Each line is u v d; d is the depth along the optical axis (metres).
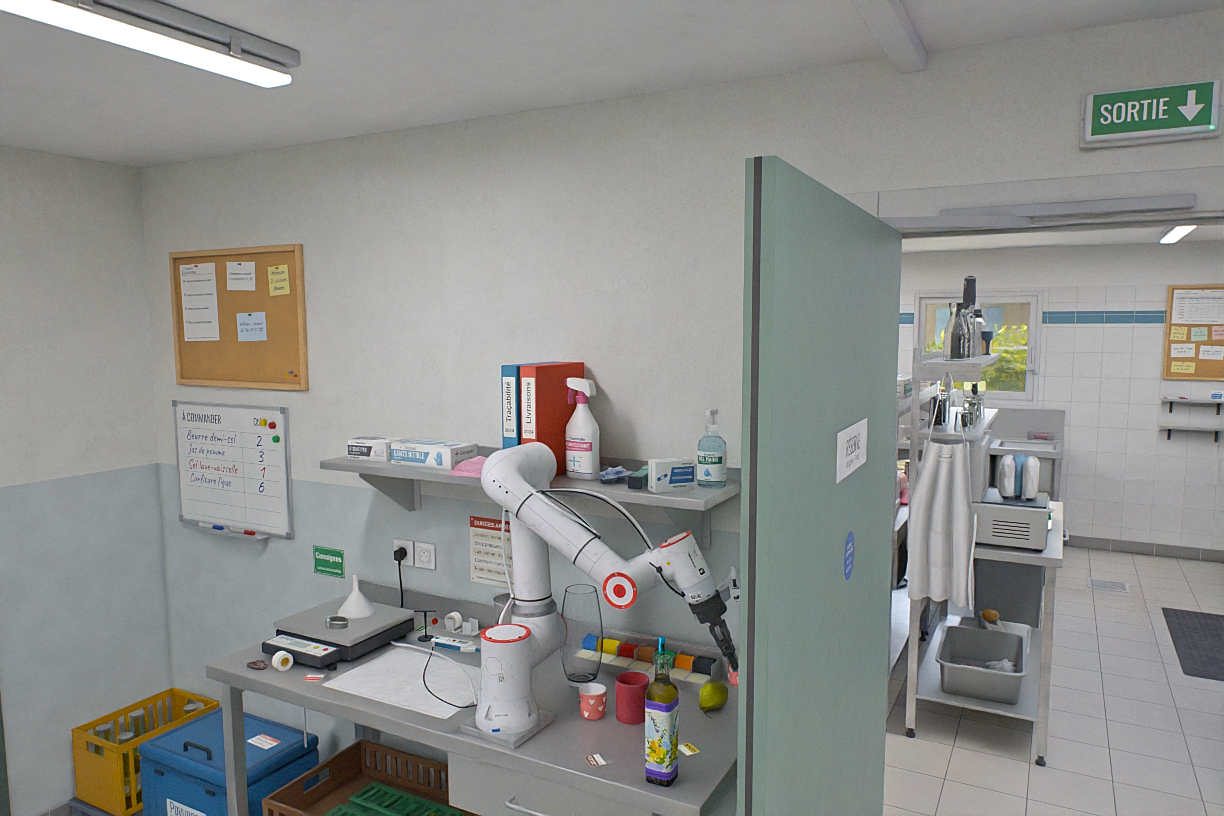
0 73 2.015
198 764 2.701
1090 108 1.701
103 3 1.487
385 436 2.608
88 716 3.152
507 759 1.866
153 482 3.336
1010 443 6.915
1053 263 6.785
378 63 1.948
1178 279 6.400
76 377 3.056
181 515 3.281
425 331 2.636
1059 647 4.779
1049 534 3.753
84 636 3.125
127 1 1.512
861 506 1.634
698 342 2.203
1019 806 3.213
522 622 2.030
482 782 1.923
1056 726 3.847
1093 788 3.335
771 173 1.031
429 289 2.612
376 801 2.563
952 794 3.297
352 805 2.565
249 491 3.086
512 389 2.171
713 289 2.169
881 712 1.982
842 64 1.965
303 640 2.407
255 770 2.670
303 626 2.438
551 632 2.054
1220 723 3.870
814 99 2.003
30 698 2.969
